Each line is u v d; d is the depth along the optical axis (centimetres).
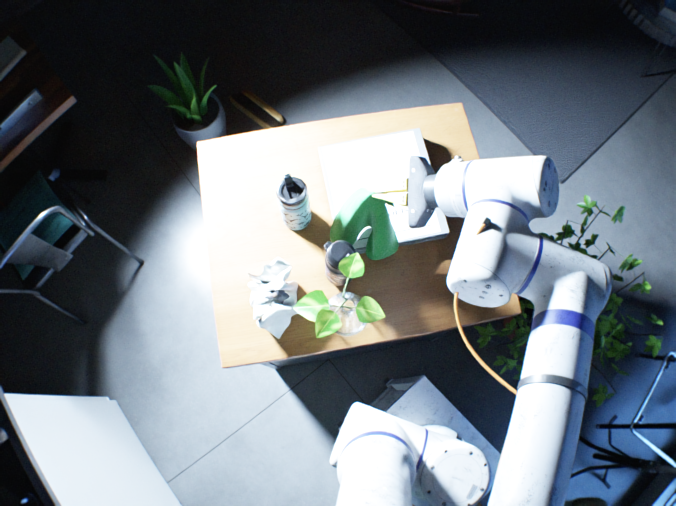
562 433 55.3
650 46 253.7
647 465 141.0
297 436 196.8
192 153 230.0
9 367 201.3
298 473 192.7
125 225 220.3
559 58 247.1
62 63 246.9
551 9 257.6
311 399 201.0
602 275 68.3
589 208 161.7
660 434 194.8
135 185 225.7
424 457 98.1
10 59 159.8
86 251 216.9
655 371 203.1
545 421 56.5
